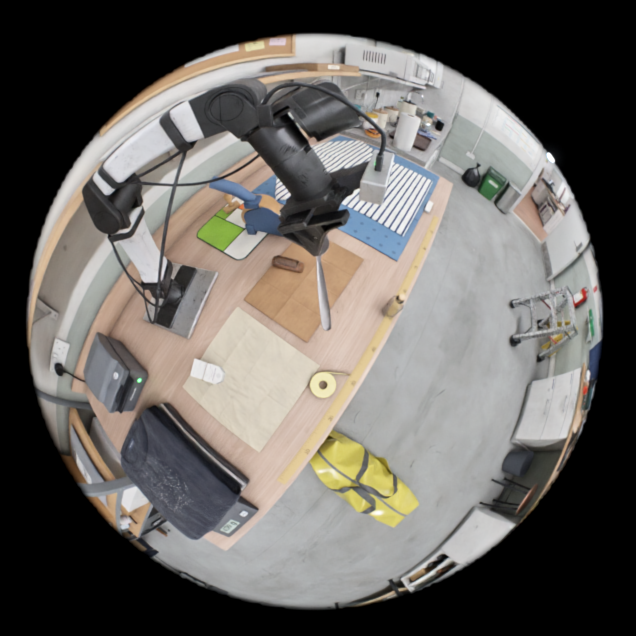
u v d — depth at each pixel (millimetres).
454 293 1565
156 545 628
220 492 313
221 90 83
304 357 499
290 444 436
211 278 553
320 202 213
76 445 245
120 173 129
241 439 435
